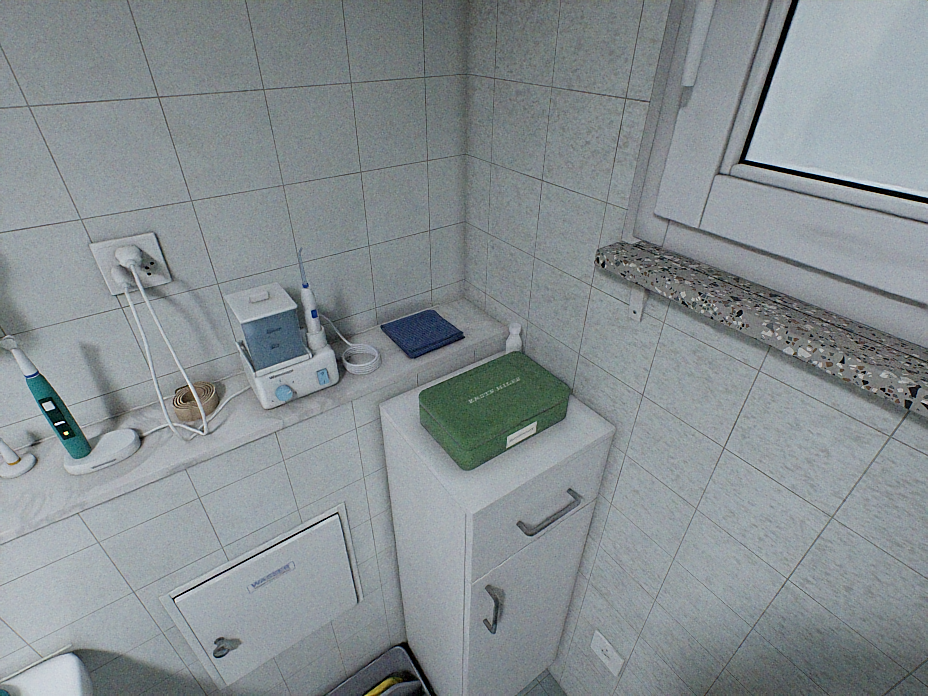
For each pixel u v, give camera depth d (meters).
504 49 0.851
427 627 1.264
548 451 0.872
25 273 0.707
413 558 1.153
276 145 0.817
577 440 0.894
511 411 0.848
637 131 0.693
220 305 0.891
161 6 0.655
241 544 0.961
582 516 1.044
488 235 1.066
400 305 1.133
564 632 1.385
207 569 0.941
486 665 1.143
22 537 0.708
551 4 0.742
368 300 1.074
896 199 0.501
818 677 0.742
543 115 0.826
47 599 0.777
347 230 0.965
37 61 0.614
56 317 0.755
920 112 0.477
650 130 0.693
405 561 1.229
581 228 0.838
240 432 0.842
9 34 0.591
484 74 0.912
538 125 0.843
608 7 0.669
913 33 0.464
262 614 1.075
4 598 0.736
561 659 1.458
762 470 0.704
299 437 0.916
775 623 0.774
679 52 0.636
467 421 0.828
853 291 0.563
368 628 1.402
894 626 0.625
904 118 0.488
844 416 0.591
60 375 0.796
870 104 0.505
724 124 0.598
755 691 0.857
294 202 0.879
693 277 0.669
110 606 0.853
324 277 0.985
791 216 0.571
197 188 0.780
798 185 0.562
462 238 1.144
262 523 0.966
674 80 0.653
